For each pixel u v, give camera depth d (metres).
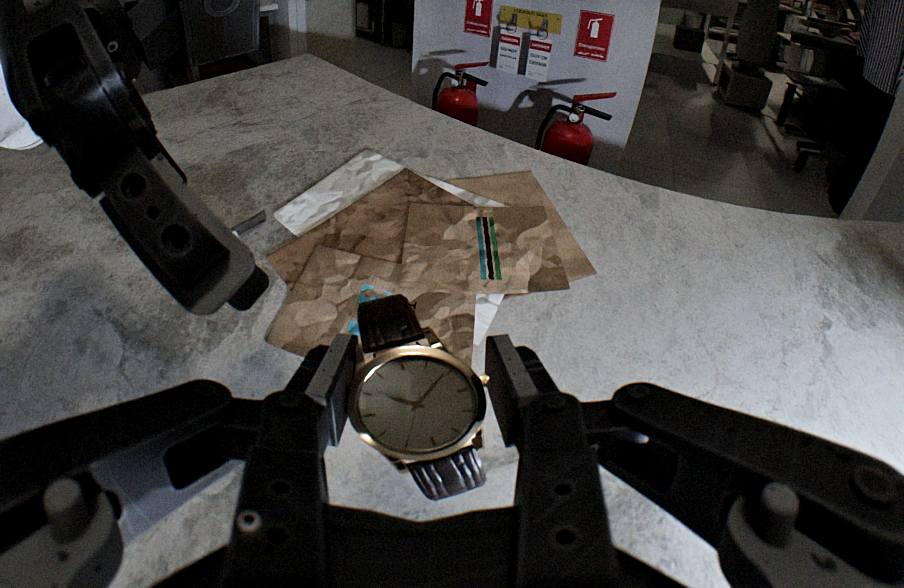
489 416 0.138
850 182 0.446
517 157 0.589
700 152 1.625
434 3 1.147
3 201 0.167
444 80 1.162
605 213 0.417
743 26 2.172
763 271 0.198
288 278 0.295
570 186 0.493
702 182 1.340
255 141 0.578
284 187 0.465
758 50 2.015
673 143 1.785
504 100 1.023
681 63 3.363
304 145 0.591
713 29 4.432
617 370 0.160
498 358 0.054
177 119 0.594
